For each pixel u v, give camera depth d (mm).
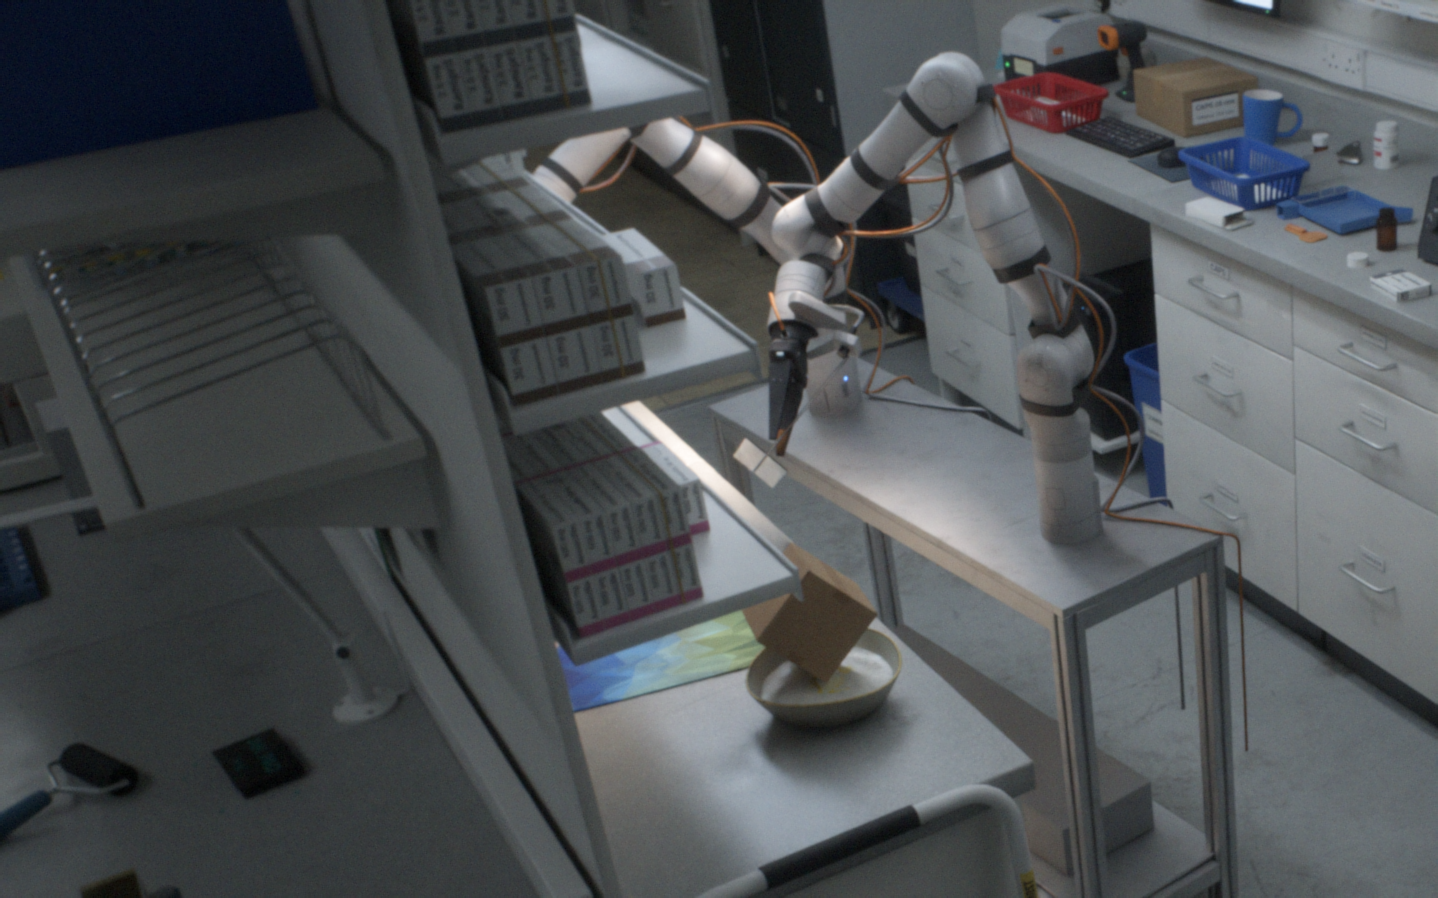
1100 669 3991
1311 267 3428
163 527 1694
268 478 1729
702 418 5261
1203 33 4488
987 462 3130
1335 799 3542
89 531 2738
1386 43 3991
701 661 2324
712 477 2790
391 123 1455
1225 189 3841
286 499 1792
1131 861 3172
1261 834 3460
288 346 2021
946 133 2617
